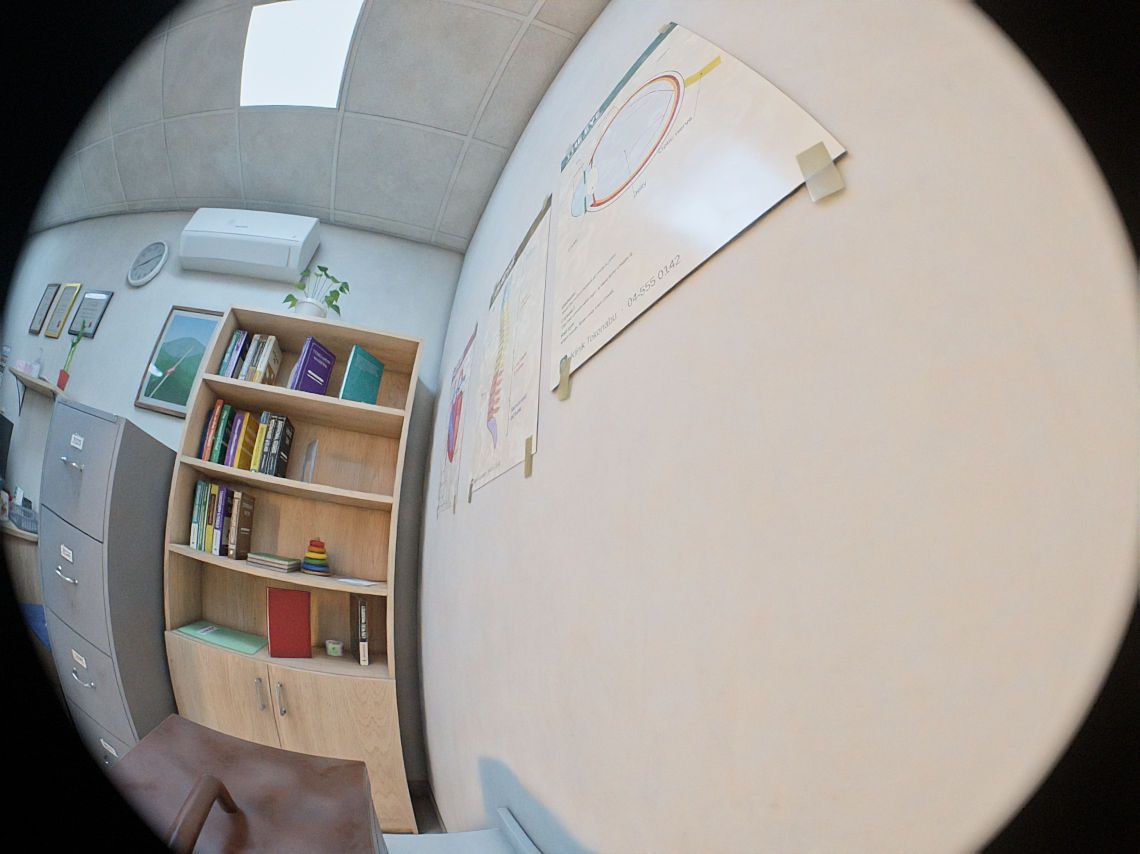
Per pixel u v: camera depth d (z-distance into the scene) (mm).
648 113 261
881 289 95
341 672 796
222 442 872
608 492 235
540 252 474
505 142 1203
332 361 1205
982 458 60
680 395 190
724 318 168
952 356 71
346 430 1283
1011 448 50
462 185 1400
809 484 117
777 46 121
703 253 182
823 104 105
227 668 568
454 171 1316
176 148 564
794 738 87
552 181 515
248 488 1007
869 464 96
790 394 130
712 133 180
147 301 812
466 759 453
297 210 1315
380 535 1237
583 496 262
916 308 83
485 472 514
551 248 436
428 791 914
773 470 132
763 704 105
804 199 125
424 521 1196
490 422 534
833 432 111
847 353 108
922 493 77
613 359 257
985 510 56
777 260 140
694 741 126
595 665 208
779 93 126
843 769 63
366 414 1132
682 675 147
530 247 531
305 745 602
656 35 277
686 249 196
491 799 331
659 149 236
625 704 174
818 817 58
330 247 1439
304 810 97
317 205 1327
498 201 1111
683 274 196
